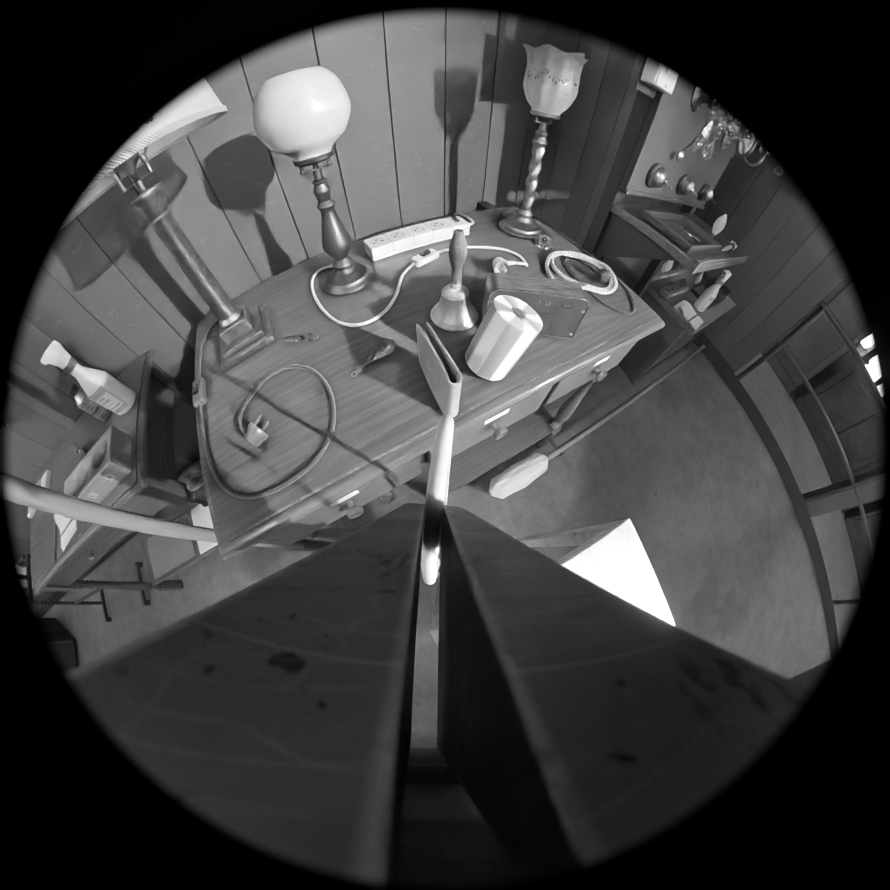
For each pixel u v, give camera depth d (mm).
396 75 259
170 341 533
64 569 301
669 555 1029
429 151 480
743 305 1021
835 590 749
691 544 1040
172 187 245
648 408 1304
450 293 386
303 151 210
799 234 435
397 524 58
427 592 1005
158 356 535
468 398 385
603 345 434
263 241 498
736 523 1061
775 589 884
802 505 988
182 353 590
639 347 1205
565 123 464
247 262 519
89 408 344
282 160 348
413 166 507
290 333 435
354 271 456
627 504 1122
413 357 410
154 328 467
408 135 418
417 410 378
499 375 374
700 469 1180
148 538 832
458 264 337
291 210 470
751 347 1100
